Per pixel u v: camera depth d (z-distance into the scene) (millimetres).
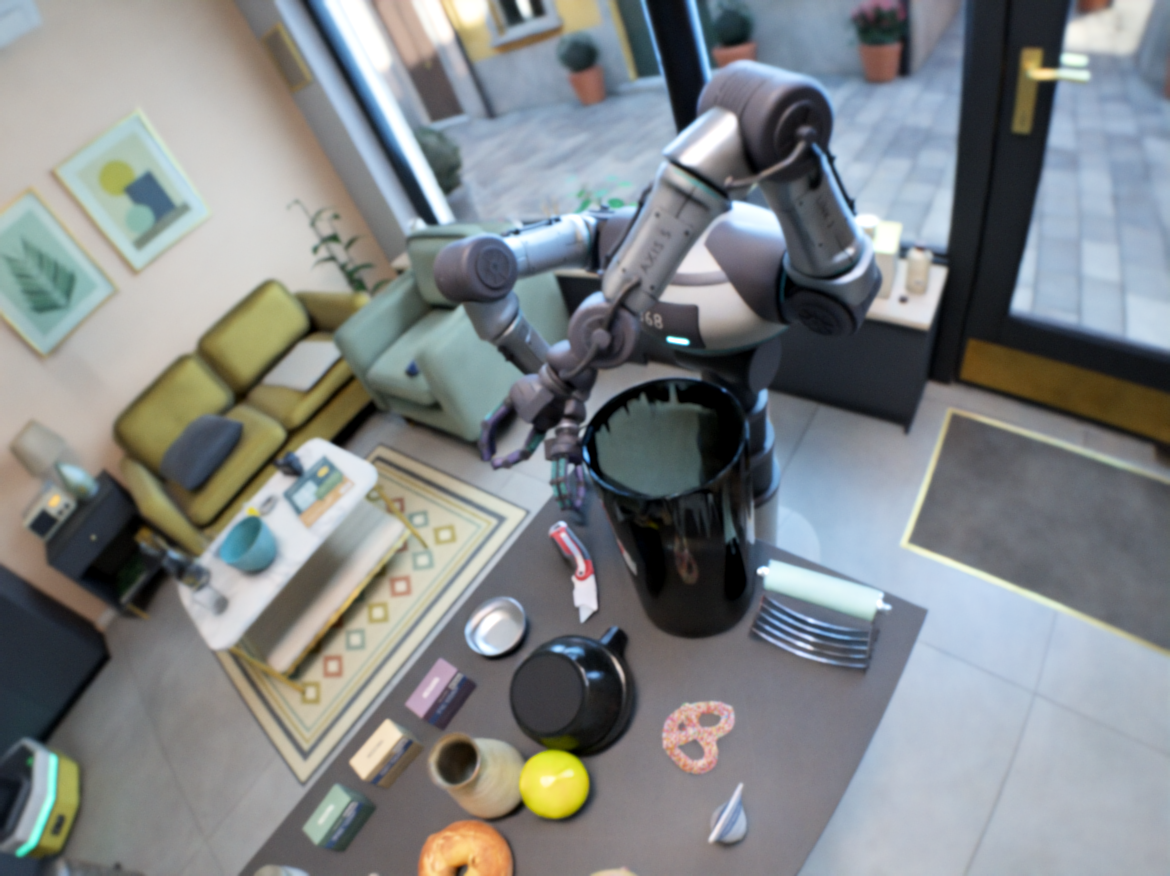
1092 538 1087
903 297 1251
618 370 2234
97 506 2119
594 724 542
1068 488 1190
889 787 1026
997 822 873
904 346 1310
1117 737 831
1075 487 1180
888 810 998
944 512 1333
